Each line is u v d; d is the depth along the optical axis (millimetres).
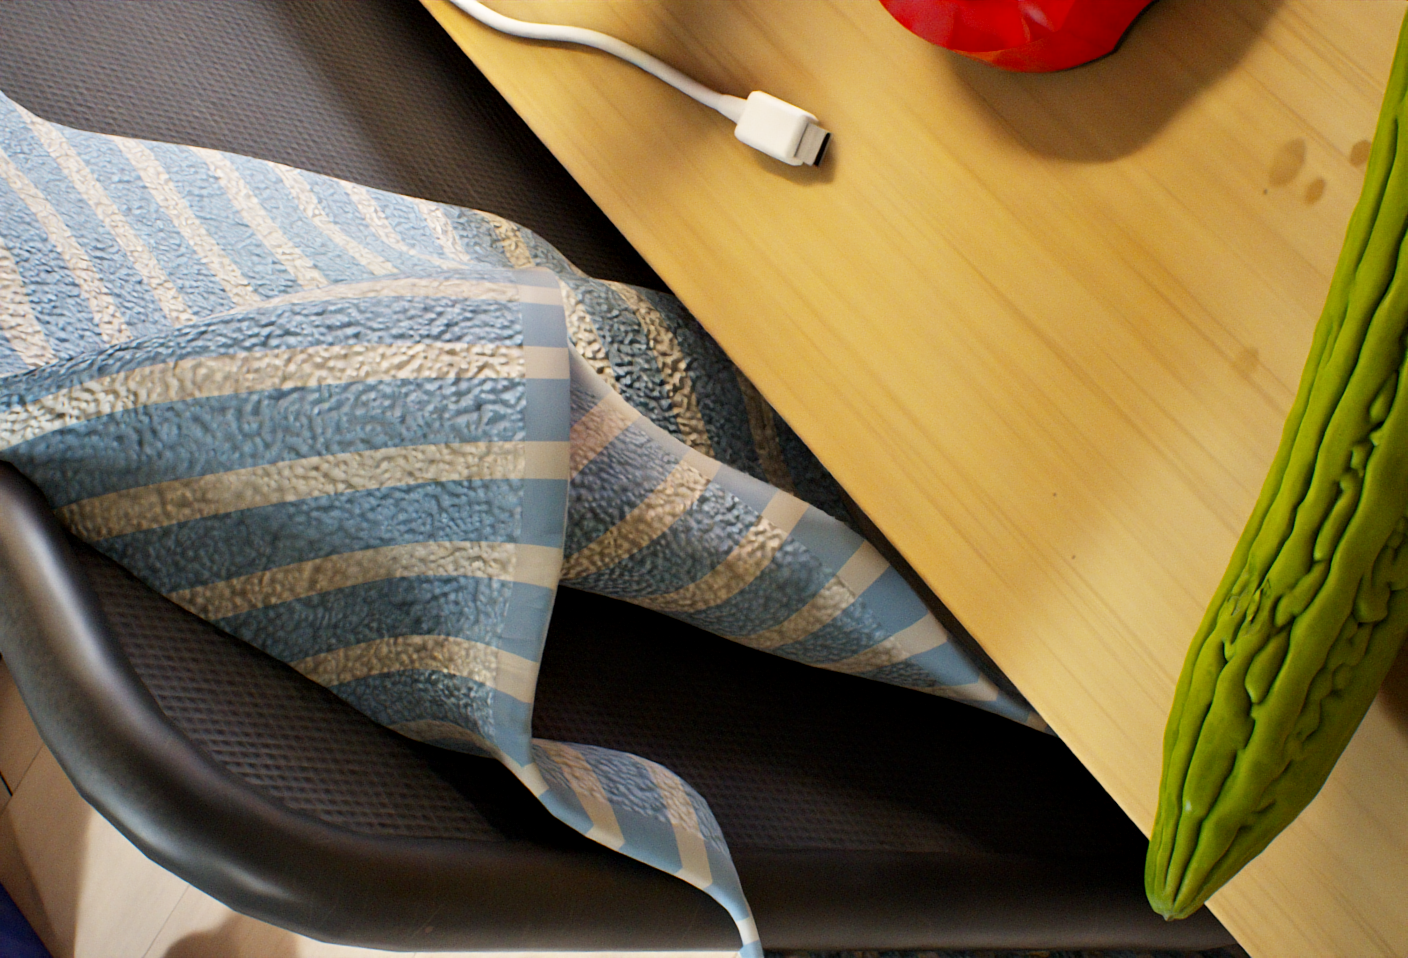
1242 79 706
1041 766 847
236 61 933
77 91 873
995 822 813
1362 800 654
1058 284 730
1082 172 731
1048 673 712
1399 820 647
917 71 770
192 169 834
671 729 773
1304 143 692
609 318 848
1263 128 699
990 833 808
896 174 768
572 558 761
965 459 739
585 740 751
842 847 770
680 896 715
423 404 704
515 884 686
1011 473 729
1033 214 738
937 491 743
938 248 755
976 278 746
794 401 777
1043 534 720
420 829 694
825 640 788
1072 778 850
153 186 817
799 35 798
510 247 897
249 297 793
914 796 804
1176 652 690
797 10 800
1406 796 647
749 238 797
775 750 788
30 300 742
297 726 701
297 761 691
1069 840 824
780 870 737
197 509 707
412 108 966
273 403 705
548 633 779
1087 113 733
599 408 782
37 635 678
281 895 659
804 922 738
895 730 824
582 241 953
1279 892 663
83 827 2181
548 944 697
